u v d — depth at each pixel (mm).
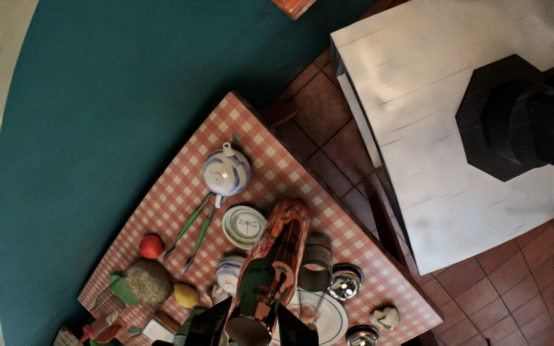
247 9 298
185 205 533
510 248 1126
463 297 1269
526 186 363
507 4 289
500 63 315
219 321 195
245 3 282
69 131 205
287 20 437
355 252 485
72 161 245
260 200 493
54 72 142
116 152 327
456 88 352
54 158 211
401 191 419
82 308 1301
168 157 561
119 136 301
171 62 269
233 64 427
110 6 141
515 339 1283
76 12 121
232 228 512
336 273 483
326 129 1168
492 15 302
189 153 495
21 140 154
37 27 105
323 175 1233
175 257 586
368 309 521
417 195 415
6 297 286
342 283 465
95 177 324
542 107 235
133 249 615
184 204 533
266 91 852
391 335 534
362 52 369
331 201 465
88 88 188
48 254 348
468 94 342
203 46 297
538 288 1146
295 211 425
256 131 456
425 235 432
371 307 518
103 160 310
